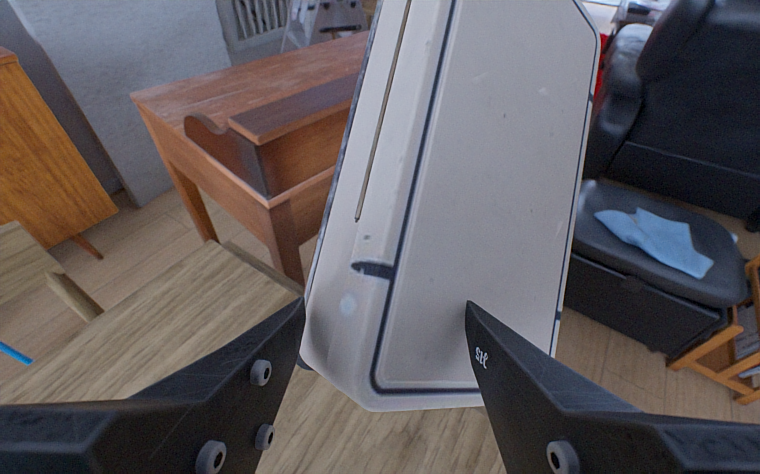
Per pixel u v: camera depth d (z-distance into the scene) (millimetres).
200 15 1611
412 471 335
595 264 1143
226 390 75
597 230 1127
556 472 65
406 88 115
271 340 94
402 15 131
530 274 150
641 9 2875
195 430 65
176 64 1579
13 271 491
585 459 61
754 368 1103
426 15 117
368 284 102
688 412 1113
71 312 1250
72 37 1197
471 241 125
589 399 71
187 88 875
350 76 667
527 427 80
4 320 1216
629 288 1108
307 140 584
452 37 117
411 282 108
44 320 1223
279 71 981
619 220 1108
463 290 123
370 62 143
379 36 142
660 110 1530
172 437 59
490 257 132
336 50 1127
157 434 56
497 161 134
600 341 1276
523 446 82
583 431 61
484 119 128
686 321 1079
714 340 1057
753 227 1645
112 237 1512
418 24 119
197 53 1659
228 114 791
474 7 123
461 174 121
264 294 468
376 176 115
